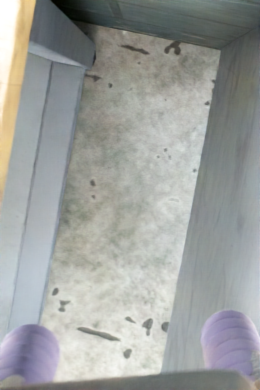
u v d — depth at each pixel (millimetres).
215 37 1013
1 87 316
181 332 967
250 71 758
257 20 745
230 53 987
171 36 1134
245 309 549
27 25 339
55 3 964
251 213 599
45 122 1019
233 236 672
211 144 1020
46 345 179
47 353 177
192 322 866
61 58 793
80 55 944
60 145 1025
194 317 855
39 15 567
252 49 774
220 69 1087
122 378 73
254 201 595
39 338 179
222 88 1009
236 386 71
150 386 71
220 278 705
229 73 954
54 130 1022
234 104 842
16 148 1018
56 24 670
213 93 1130
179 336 983
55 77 1014
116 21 1057
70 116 1023
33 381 162
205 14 777
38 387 71
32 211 1030
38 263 1039
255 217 577
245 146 698
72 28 802
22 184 1024
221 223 769
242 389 70
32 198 1028
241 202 661
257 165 612
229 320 185
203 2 689
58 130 1023
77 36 867
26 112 1014
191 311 896
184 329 938
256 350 172
